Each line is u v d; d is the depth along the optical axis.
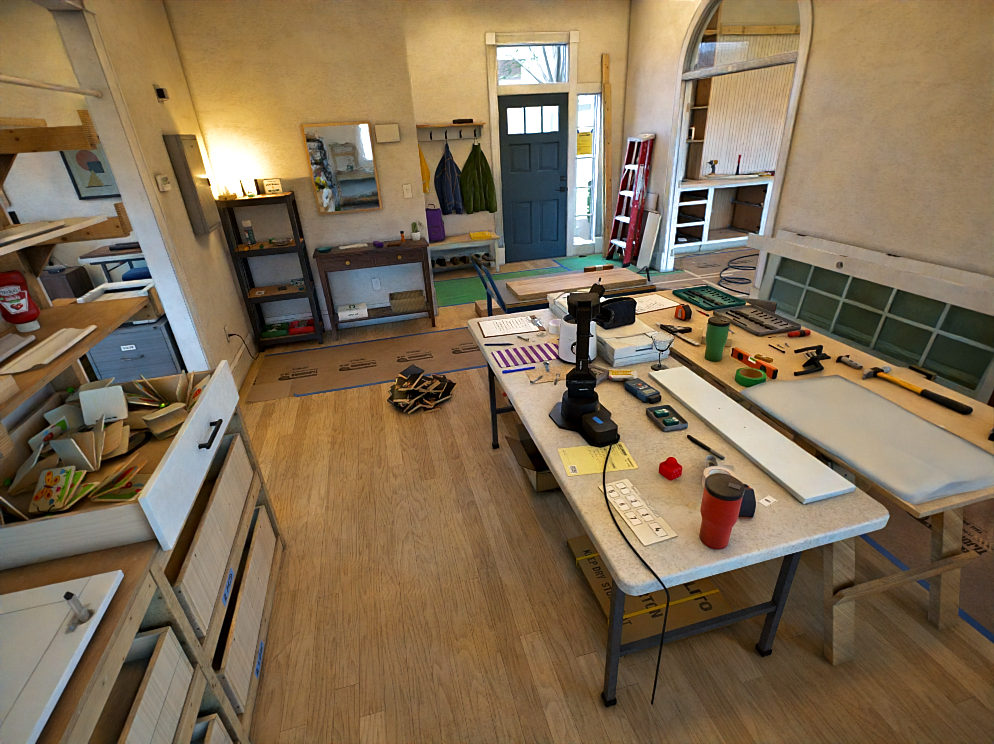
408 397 3.269
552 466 1.493
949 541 1.689
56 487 1.257
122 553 1.145
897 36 3.056
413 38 5.374
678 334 2.261
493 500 2.471
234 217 4.155
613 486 1.380
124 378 3.082
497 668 1.701
